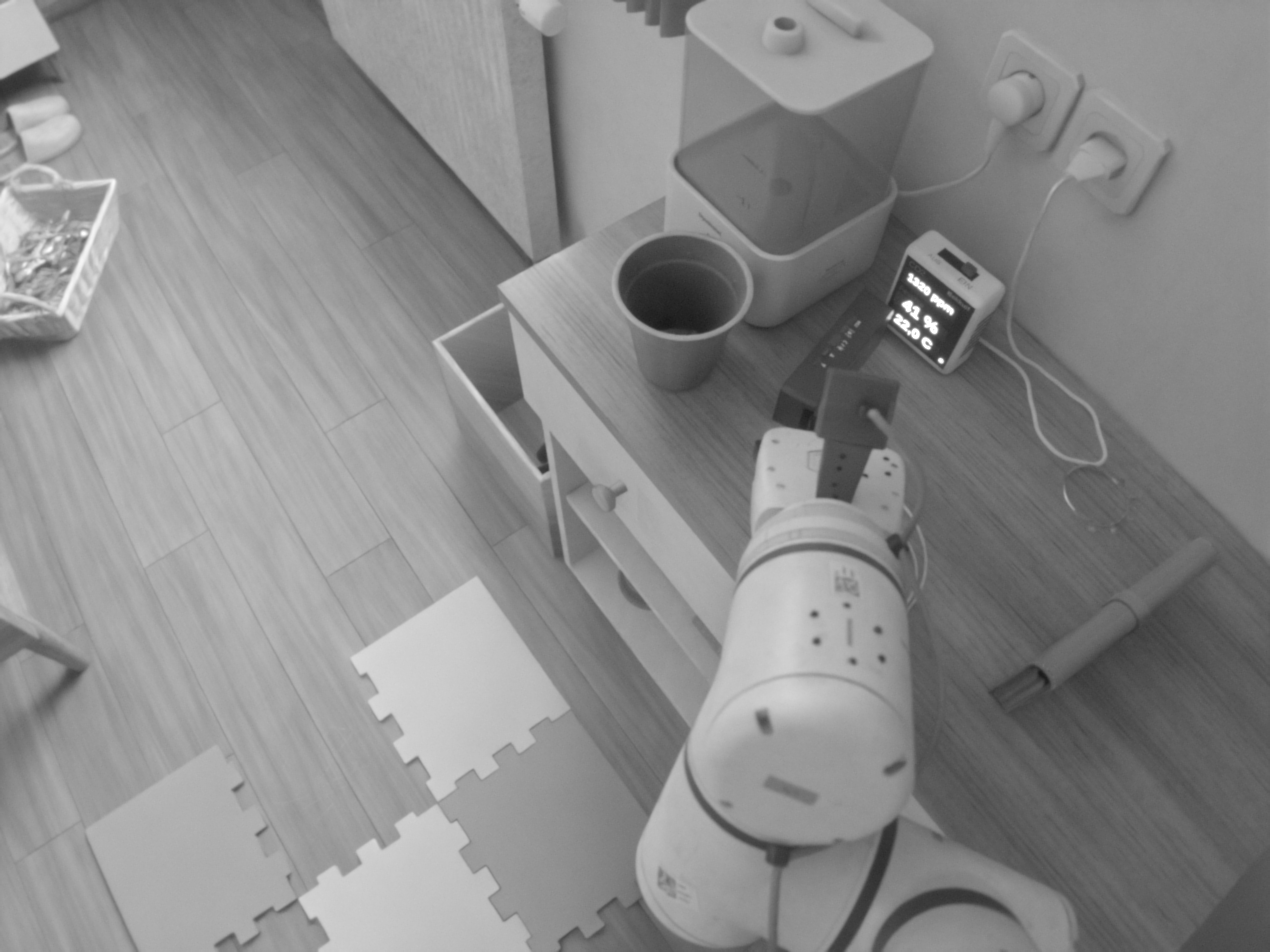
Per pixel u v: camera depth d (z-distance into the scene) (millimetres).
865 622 427
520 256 1926
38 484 1656
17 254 1873
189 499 1644
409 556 1595
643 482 821
